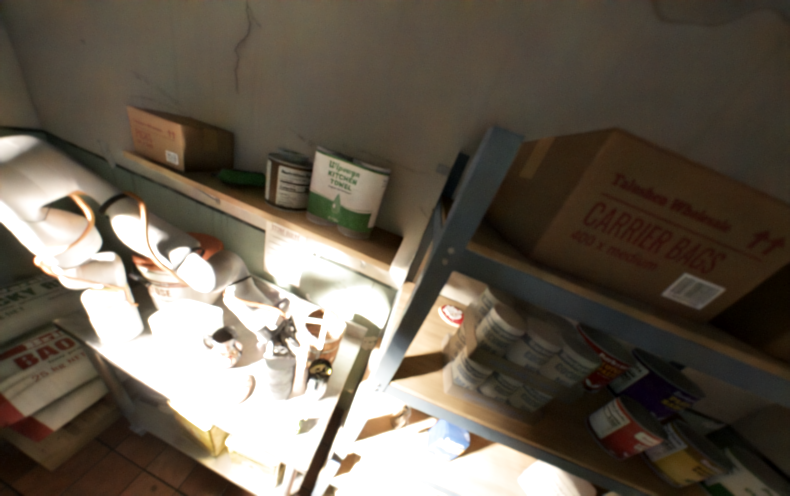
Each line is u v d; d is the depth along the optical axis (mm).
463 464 605
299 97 663
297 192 612
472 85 548
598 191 242
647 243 259
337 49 588
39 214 304
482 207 253
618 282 286
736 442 700
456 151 618
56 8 744
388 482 675
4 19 823
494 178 238
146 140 611
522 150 408
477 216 259
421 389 429
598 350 541
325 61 607
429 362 498
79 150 1015
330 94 639
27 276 1151
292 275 962
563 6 449
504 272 279
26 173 268
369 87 607
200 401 576
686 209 236
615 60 461
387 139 651
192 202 951
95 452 875
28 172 270
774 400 254
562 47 475
